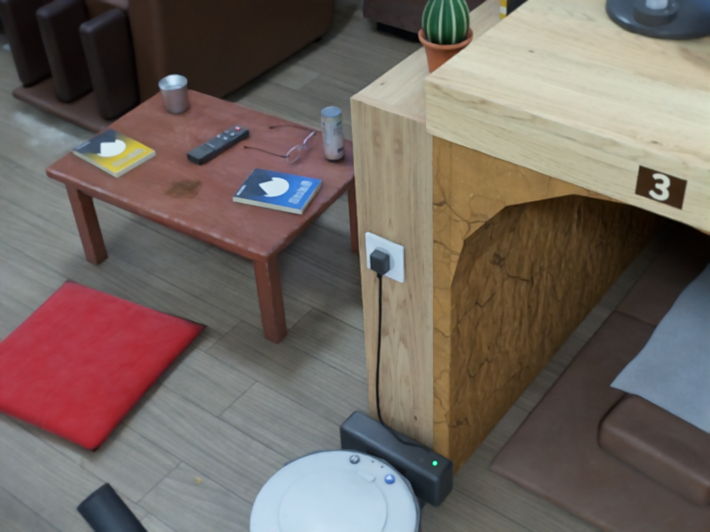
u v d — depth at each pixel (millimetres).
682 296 2545
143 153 2610
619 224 2485
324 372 2441
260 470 2220
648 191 1409
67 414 2317
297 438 2285
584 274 2404
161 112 2795
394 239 1860
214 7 3190
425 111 1682
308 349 2505
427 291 1883
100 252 2788
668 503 2074
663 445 2082
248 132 2672
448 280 1799
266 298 2433
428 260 1833
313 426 2310
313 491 2047
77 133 3342
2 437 2332
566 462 2166
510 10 1915
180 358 2502
